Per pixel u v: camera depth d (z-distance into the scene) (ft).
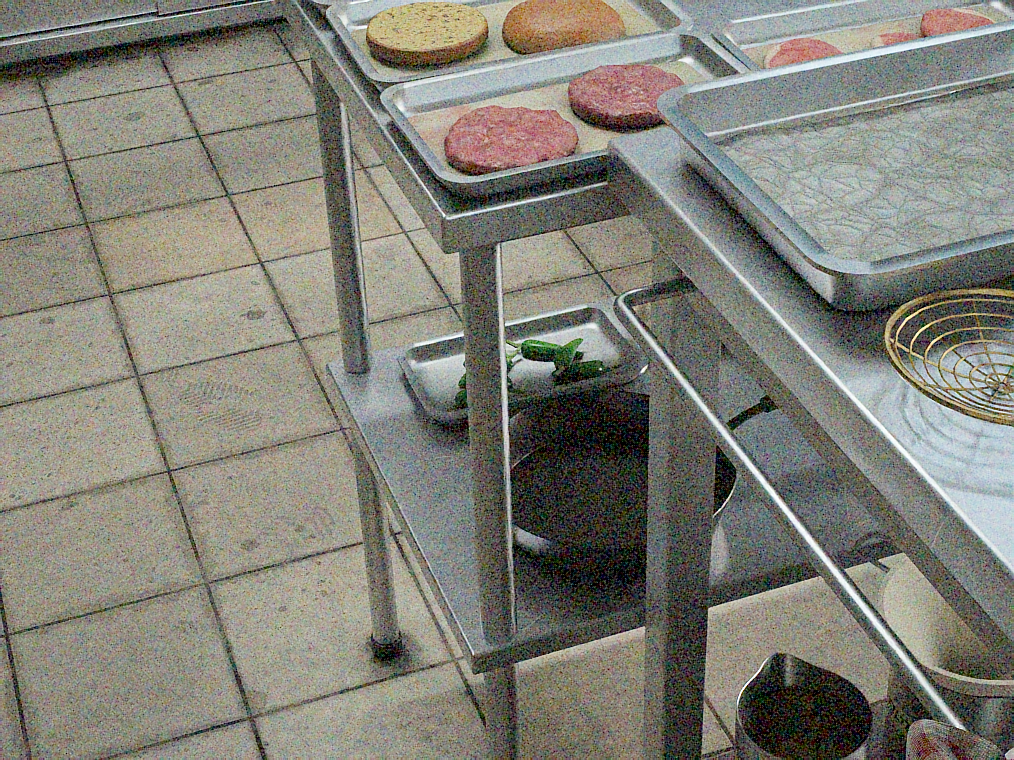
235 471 7.692
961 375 2.999
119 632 6.852
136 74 11.232
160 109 10.787
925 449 2.862
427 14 4.605
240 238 9.414
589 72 4.304
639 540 5.080
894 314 3.043
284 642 6.771
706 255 3.444
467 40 4.457
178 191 9.886
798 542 3.046
